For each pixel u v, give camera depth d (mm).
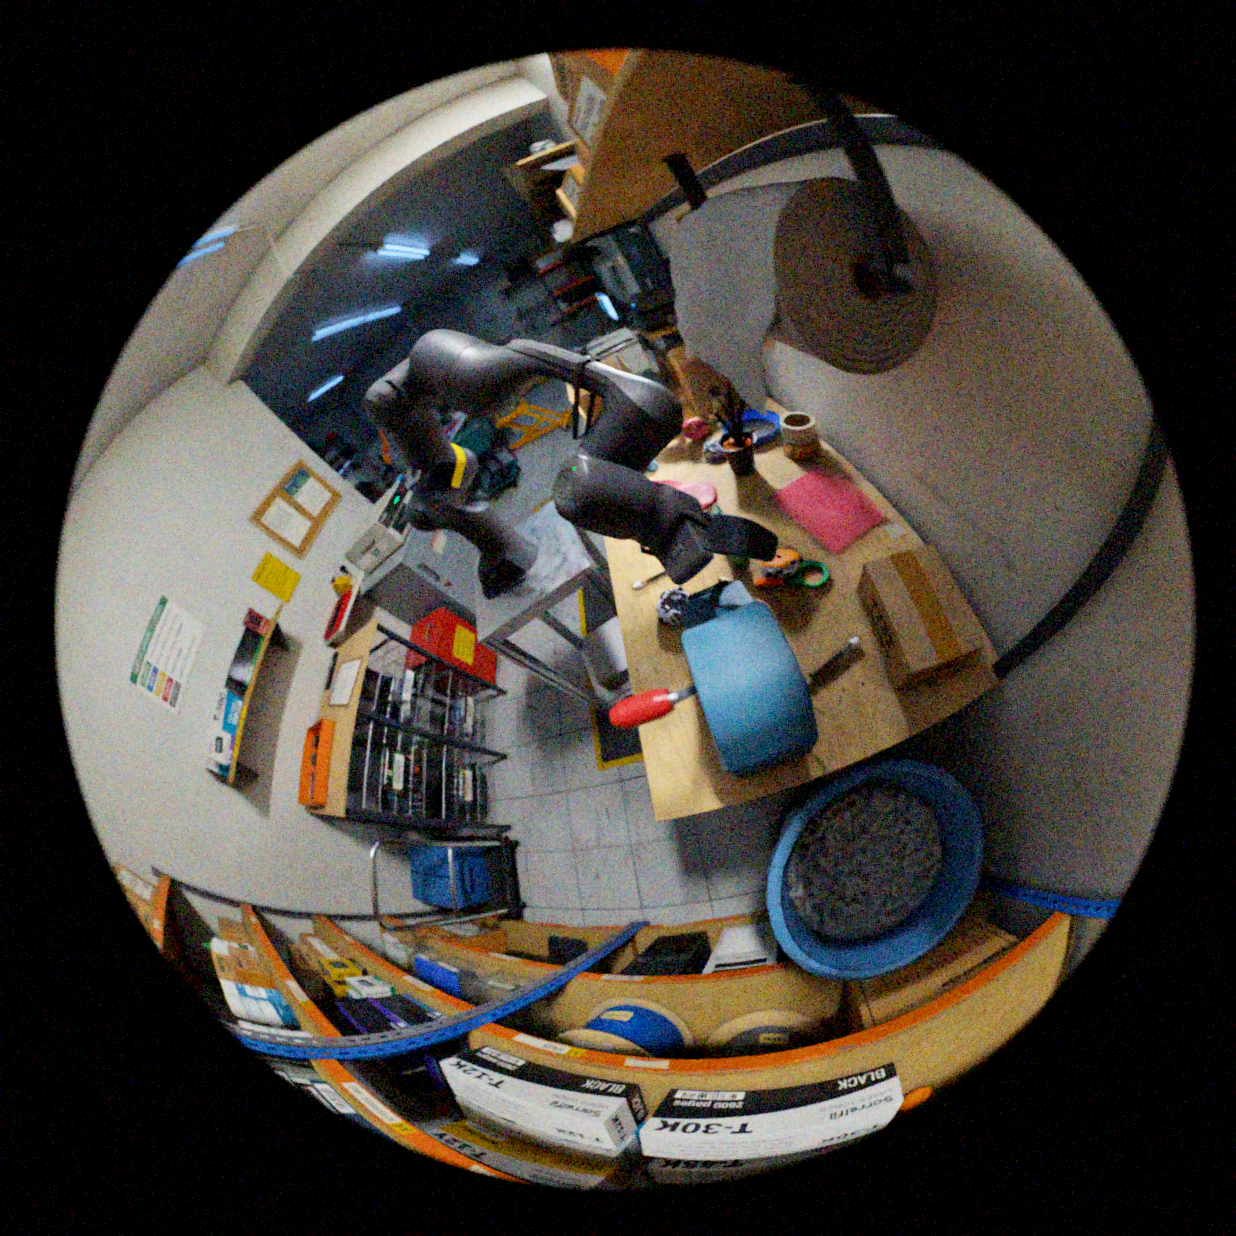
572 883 1243
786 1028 305
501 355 320
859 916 381
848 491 628
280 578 1133
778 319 236
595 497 329
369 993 304
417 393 379
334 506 1557
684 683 599
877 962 255
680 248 303
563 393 4561
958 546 406
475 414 385
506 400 375
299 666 1147
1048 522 179
